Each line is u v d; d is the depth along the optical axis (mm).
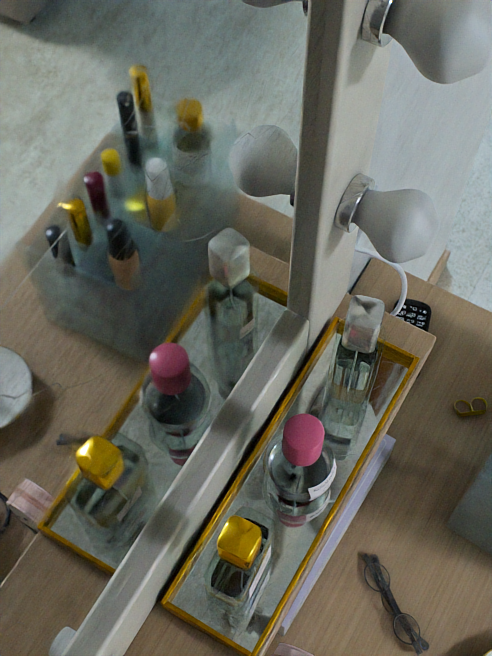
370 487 989
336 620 940
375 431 760
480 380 1065
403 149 1015
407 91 894
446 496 1000
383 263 1140
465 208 2102
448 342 1088
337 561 968
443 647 927
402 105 903
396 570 963
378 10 481
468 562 967
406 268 1528
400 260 641
